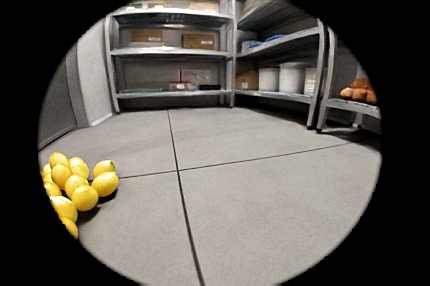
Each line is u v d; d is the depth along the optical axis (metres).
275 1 0.985
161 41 1.510
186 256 0.214
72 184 0.292
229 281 0.176
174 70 1.843
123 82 1.688
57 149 0.607
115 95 1.369
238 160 0.523
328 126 0.982
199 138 0.746
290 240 0.235
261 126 0.965
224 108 1.758
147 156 0.554
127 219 0.280
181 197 0.350
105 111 1.303
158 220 0.282
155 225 0.270
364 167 0.448
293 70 1.081
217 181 0.407
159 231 0.258
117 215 0.287
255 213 0.299
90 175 0.423
